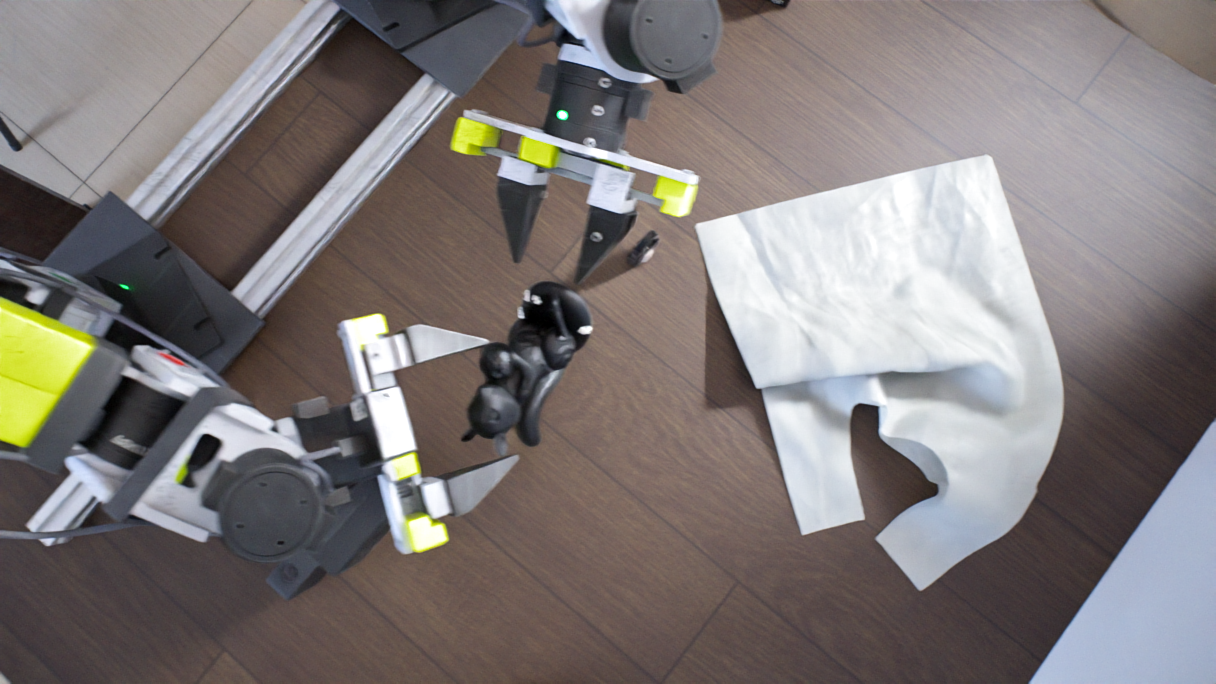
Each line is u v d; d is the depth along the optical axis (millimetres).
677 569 758
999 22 841
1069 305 788
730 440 777
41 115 1800
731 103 836
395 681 750
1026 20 840
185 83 1801
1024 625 739
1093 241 798
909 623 743
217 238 830
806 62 841
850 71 837
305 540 476
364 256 821
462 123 572
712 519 765
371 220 828
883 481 765
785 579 753
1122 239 797
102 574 776
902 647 740
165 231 833
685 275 806
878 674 736
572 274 811
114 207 801
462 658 751
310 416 558
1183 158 809
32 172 1777
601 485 774
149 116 1790
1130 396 771
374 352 570
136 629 766
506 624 755
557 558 764
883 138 824
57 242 1699
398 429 502
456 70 814
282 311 814
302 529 475
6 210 1523
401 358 574
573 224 819
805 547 758
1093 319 785
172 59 1812
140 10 1836
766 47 845
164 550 778
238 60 1806
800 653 742
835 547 757
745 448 775
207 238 830
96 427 496
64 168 1776
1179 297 786
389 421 501
